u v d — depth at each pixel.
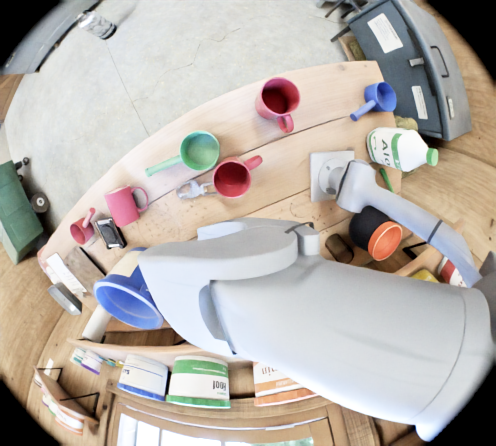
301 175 0.437
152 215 0.469
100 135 1.030
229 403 0.247
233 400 0.295
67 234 0.478
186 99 1.003
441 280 0.272
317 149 0.403
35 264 1.097
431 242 0.163
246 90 0.328
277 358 0.054
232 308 0.070
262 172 0.429
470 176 0.375
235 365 0.369
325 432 0.148
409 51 0.267
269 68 0.916
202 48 0.804
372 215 0.409
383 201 0.253
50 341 0.772
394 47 0.334
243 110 0.352
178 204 0.458
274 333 0.056
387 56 0.432
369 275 0.054
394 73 0.484
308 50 0.820
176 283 0.084
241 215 0.485
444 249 0.137
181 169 0.412
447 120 0.327
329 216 0.502
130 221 0.398
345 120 0.362
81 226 0.415
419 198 0.565
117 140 1.081
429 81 0.291
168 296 0.093
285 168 0.426
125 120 1.013
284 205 0.477
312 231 0.089
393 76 0.508
